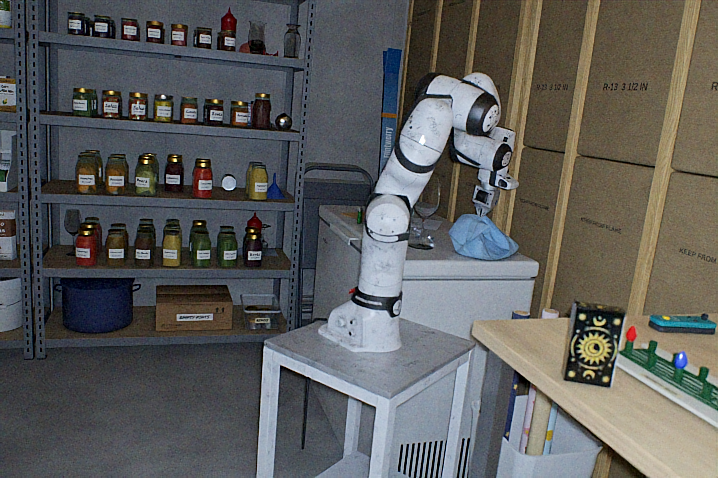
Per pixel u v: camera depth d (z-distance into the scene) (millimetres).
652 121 1632
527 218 2207
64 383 2538
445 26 2906
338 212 2431
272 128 3066
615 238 1762
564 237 1992
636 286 1664
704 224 1465
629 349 1027
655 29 1625
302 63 2778
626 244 1718
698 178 1487
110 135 3035
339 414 2231
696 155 1485
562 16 2025
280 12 3141
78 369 2676
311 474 2075
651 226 1616
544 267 2100
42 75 2867
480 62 2563
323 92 3307
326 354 1420
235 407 2481
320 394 2510
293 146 3328
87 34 2645
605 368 916
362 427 1968
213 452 2149
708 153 1451
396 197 1407
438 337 1595
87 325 2816
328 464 2143
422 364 1413
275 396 1499
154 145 3110
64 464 1992
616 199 1761
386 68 3305
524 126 2244
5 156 2888
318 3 3187
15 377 2545
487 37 2509
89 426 2234
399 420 1857
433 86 1435
